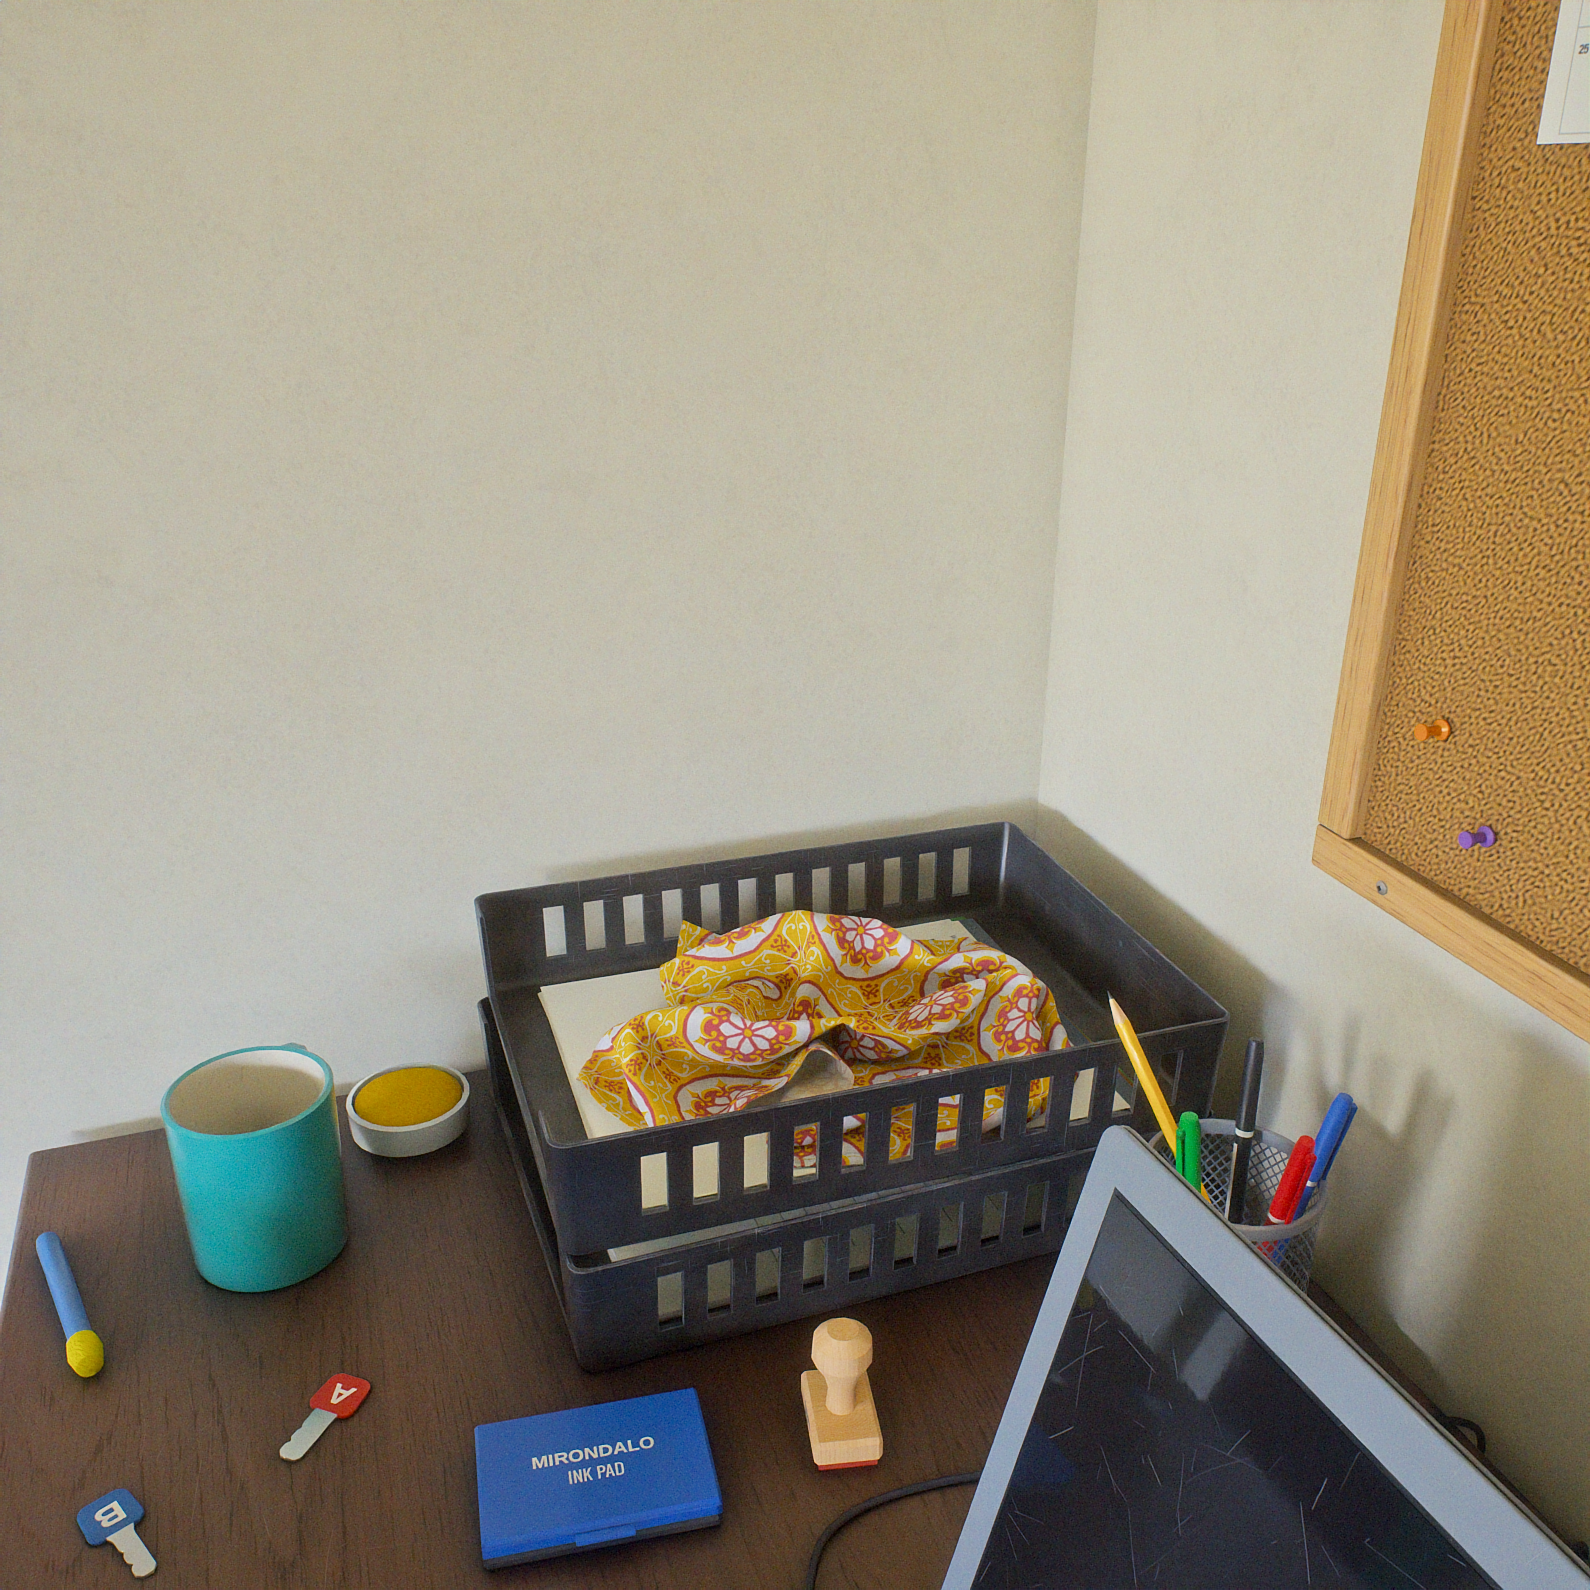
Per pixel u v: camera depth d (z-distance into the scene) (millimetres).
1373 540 655
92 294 726
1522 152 565
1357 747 682
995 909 984
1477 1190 675
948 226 856
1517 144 567
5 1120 868
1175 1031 739
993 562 947
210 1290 753
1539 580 583
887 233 846
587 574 862
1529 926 611
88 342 733
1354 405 684
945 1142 745
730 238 818
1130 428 861
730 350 841
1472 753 628
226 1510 631
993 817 1021
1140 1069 708
